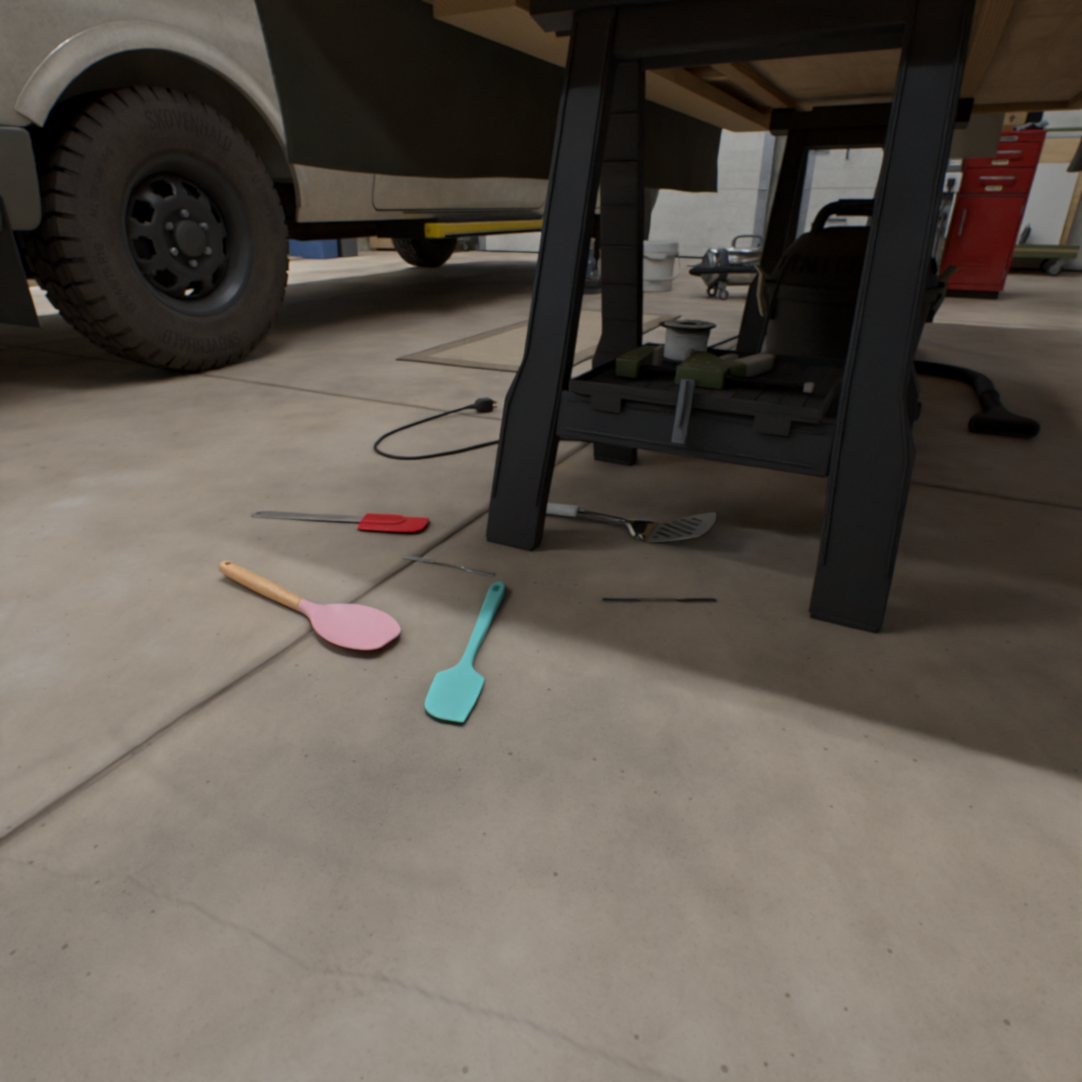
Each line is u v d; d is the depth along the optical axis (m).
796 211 2.442
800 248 1.400
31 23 1.545
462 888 0.525
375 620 0.851
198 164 2.005
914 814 0.586
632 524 1.093
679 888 0.524
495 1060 0.418
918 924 0.495
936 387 1.964
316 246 6.693
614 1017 0.440
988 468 1.357
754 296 2.369
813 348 1.406
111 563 1.007
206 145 1.995
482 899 0.516
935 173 0.731
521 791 0.613
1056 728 0.681
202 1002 0.449
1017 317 3.202
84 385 2.019
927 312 1.393
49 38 1.583
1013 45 1.464
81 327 1.945
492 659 0.791
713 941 0.485
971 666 0.774
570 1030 0.433
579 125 0.898
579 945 0.484
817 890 0.521
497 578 0.963
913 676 0.758
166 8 1.801
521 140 1.443
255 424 1.646
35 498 1.234
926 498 1.219
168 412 1.747
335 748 0.662
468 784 0.620
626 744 0.665
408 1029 0.434
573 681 0.754
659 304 3.608
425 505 1.197
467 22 1.040
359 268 5.768
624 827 0.576
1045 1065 0.412
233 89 2.319
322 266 5.989
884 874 0.533
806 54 0.862
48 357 2.402
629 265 1.128
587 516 1.125
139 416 1.715
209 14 1.906
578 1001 0.449
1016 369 2.180
